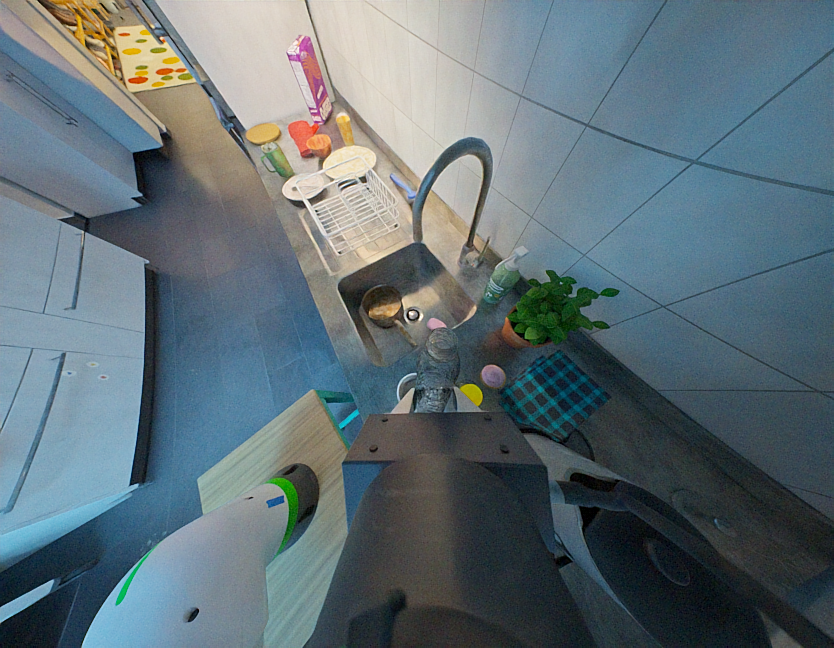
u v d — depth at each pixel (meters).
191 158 2.888
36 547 1.217
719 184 0.262
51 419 1.146
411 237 0.748
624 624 0.357
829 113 0.218
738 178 0.254
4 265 1.332
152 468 1.343
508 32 0.366
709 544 0.231
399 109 0.724
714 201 0.269
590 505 0.120
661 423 0.449
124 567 1.178
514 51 0.367
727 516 0.392
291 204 0.894
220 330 1.722
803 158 0.230
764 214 0.253
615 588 0.222
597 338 0.471
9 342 1.186
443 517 0.071
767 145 0.238
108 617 0.272
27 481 1.038
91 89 2.433
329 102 1.171
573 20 0.303
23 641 1.138
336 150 1.042
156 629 0.267
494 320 0.577
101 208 2.430
